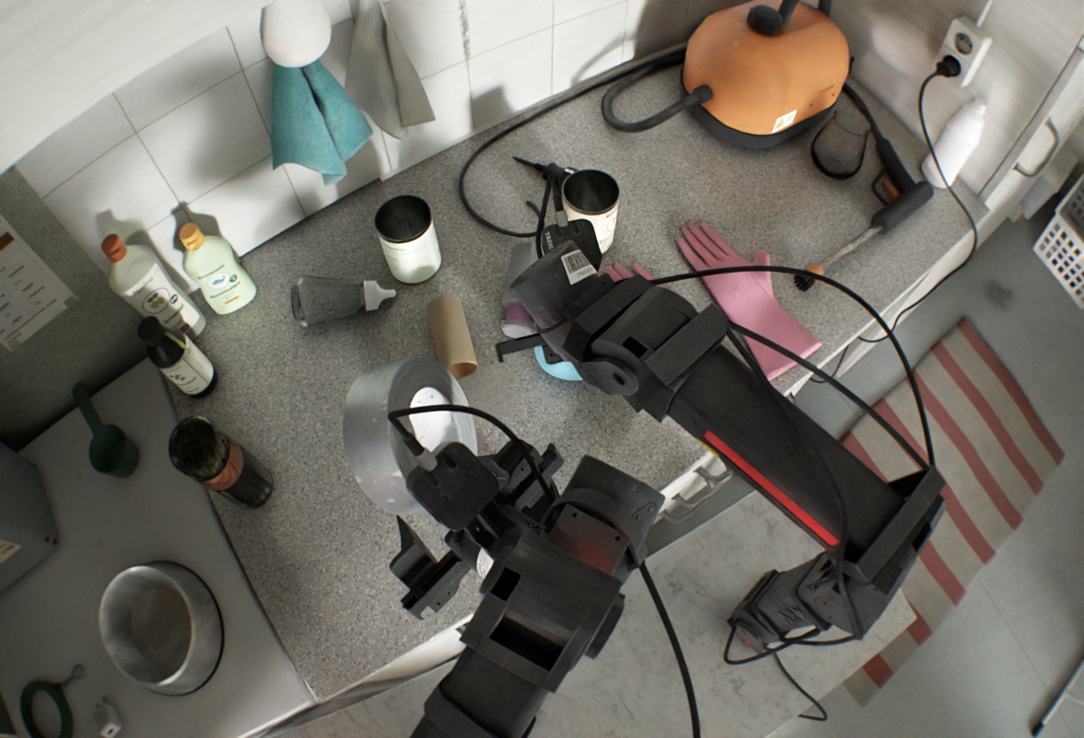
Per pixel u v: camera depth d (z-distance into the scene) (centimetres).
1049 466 164.5
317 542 72.8
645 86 106.5
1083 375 179.9
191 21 28.5
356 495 75.5
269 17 42.1
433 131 95.5
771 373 81.1
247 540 72.5
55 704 63.8
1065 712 127.5
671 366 42.4
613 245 91.2
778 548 80.9
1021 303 193.1
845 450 40.4
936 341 185.9
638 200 94.9
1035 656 138.1
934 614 146.9
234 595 74.0
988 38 76.8
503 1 81.8
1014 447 168.4
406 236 89.8
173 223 77.1
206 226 81.6
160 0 26.1
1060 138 131.6
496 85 95.2
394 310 86.6
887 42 97.9
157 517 78.1
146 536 76.7
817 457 39.0
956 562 153.3
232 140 73.6
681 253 90.7
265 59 67.4
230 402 80.6
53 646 67.9
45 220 62.3
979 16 76.4
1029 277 198.4
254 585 70.1
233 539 72.5
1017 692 133.8
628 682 73.6
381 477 50.4
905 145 102.6
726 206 94.6
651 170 97.6
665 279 49.9
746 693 72.3
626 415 80.1
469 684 31.4
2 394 74.9
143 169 67.4
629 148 99.6
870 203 95.9
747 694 72.3
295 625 68.2
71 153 58.0
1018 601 146.8
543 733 70.7
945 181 91.8
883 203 93.7
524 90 99.8
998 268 199.7
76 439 82.7
